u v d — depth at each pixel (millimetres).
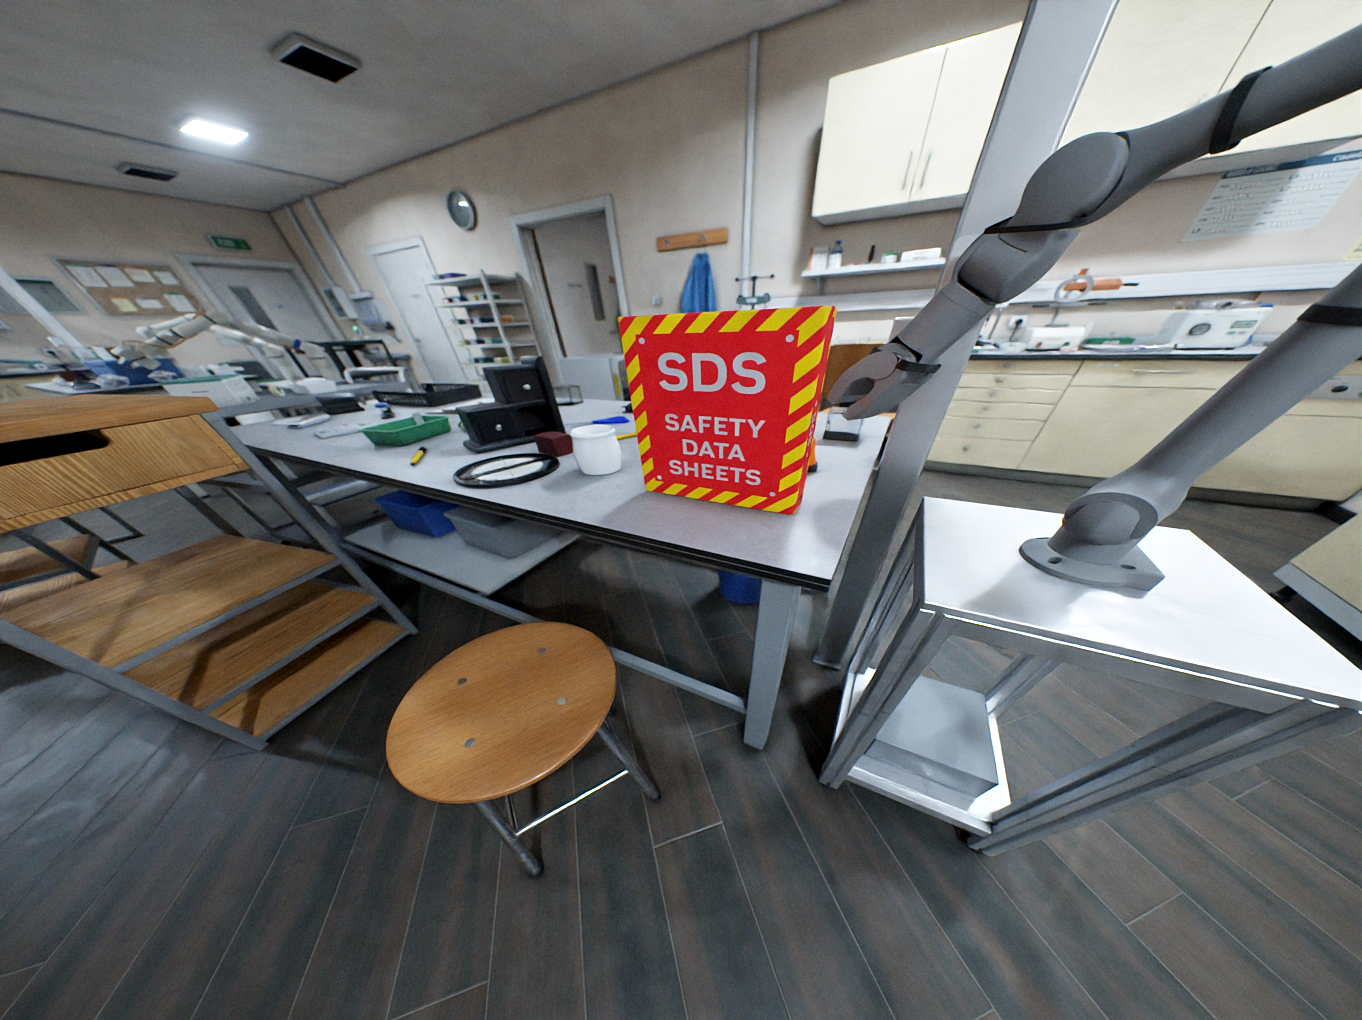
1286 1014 553
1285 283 1756
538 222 3151
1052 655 382
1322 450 1674
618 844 764
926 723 745
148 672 931
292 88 2297
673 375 487
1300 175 1608
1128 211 1853
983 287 401
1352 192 1583
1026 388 1986
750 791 841
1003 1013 563
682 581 1533
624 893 698
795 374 421
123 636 777
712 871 721
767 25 1962
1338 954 601
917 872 708
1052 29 362
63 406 729
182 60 2033
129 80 2168
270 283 4688
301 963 635
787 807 811
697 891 696
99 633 788
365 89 2335
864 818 788
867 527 792
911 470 679
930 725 741
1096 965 600
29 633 639
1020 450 2170
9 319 3379
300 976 622
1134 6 1392
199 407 774
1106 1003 567
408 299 4368
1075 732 930
